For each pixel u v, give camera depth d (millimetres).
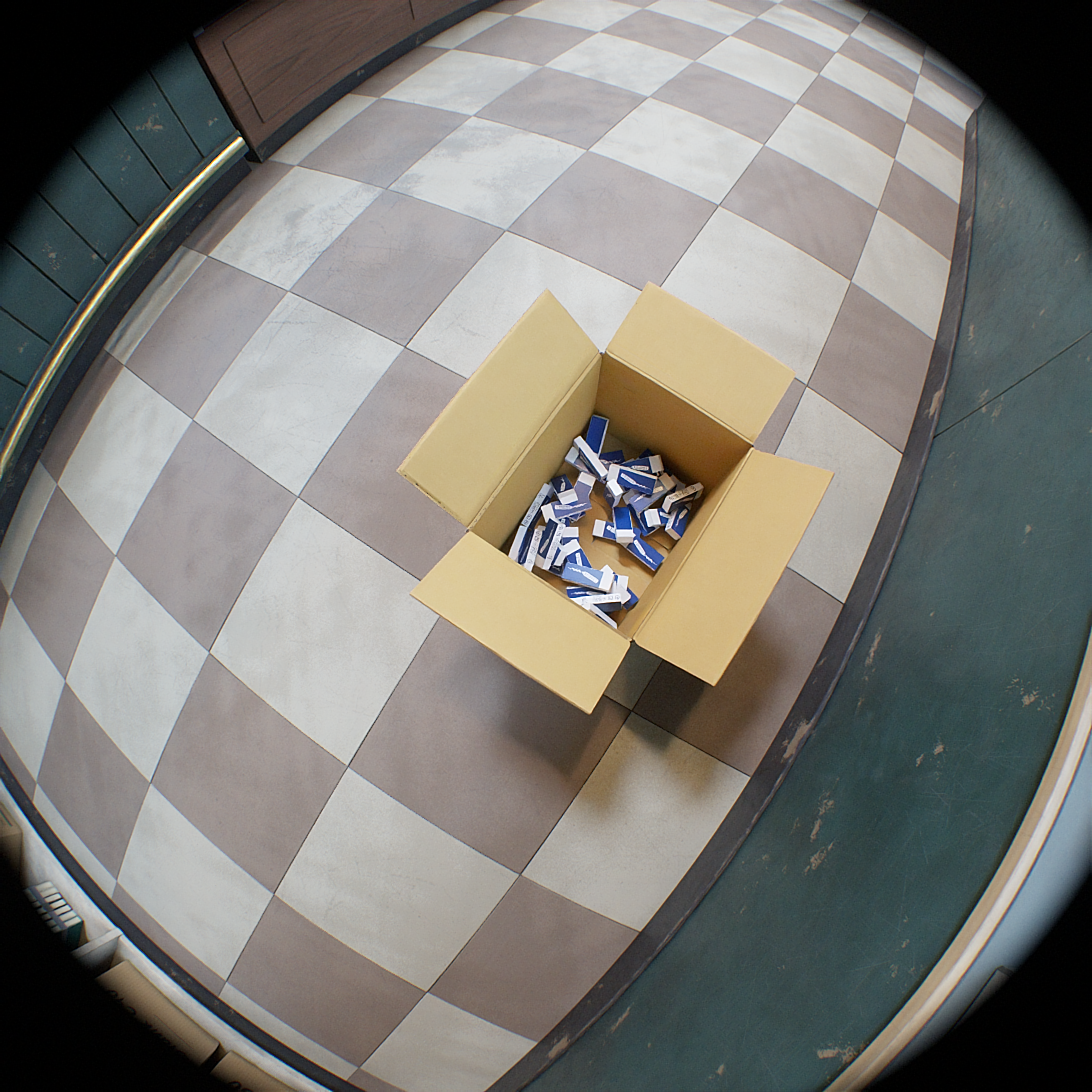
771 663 781
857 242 923
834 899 400
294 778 755
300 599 804
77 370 864
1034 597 364
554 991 687
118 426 867
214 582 809
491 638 515
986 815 290
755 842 621
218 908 705
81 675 779
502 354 551
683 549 646
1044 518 390
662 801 747
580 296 890
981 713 368
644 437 769
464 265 905
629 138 972
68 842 712
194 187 788
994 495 504
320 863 729
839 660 703
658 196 936
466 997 684
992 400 587
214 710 772
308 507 830
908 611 598
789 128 994
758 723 765
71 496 844
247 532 824
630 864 730
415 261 910
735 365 588
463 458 560
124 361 895
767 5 1169
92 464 855
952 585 523
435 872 729
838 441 842
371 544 818
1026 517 423
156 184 741
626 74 1028
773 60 1067
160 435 860
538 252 908
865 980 282
